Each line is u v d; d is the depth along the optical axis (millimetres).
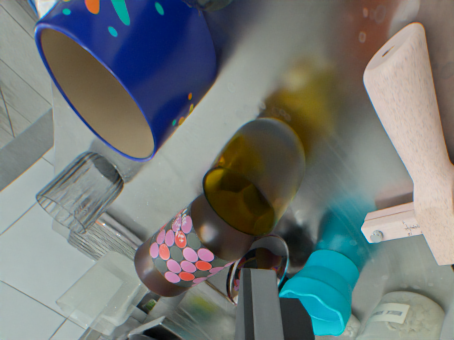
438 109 279
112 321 697
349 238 435
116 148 328
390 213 354
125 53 265
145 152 326
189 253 447
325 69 291
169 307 983
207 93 357
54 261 1364
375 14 255
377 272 465
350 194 379
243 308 64
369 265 460
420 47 235
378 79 242
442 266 407
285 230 476
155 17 279
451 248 324
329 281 439
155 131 288
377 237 360
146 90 273
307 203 418
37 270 1334
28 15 1535
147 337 742
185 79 299
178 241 447
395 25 254
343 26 266
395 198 359
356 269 473
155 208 580
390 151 321
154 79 277
